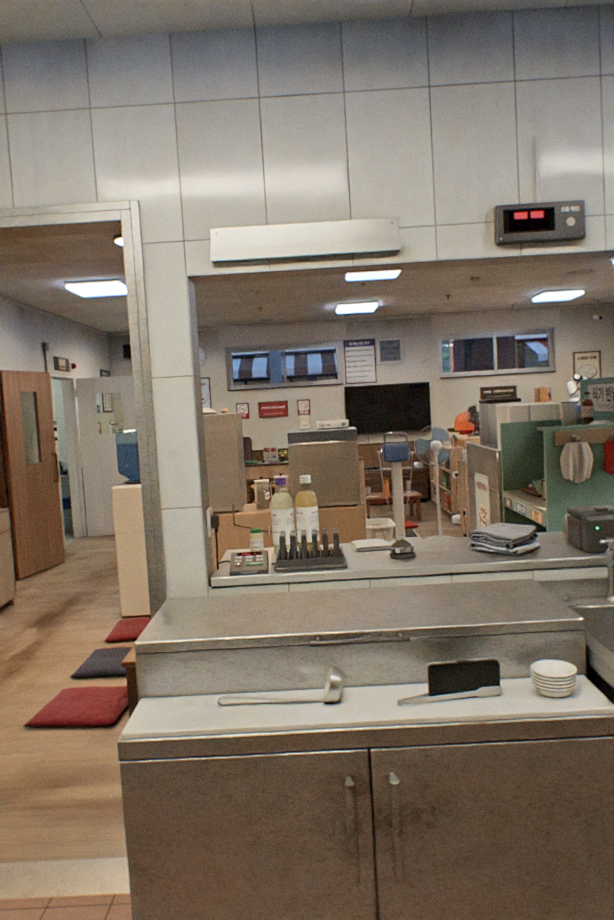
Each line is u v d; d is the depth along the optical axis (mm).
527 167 2126
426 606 1933
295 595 2122
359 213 2140
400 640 1719
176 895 1609
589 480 3809
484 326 10476
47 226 2162
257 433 10618
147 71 2118
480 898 1602
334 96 2117
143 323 2157
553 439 3796
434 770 1583
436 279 7445
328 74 2113
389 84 2113
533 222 2099
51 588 6390
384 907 1606
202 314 9098
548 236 2103
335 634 1764
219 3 1973
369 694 1721
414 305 9431
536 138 2102
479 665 1665
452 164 2127
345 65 2111
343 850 1598
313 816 1593
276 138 2127
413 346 10507
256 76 2116
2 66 2121
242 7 1999
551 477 3810
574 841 1591
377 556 2379
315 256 2144
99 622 5248
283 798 1591
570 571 2208
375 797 1588
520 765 1580
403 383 10451
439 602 1963
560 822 1588
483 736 1576
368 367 10525
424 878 1600
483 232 2140
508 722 1574
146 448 2183
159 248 2153
